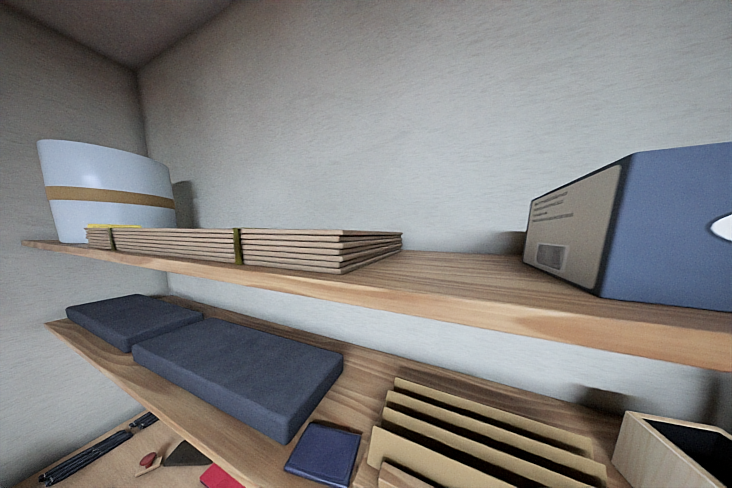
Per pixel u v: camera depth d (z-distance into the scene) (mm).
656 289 93
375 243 213
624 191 93
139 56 626
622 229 95
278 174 495
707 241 84
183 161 649
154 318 506
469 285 124
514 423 245
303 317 531
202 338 415
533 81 281
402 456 212
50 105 551
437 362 398
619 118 253
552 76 273
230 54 501
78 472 566
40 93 536
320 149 436
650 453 196
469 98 314
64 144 401
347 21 373
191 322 523
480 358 364
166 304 603
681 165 85
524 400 318
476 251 341
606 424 279
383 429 227
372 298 118
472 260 243
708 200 83
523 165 299
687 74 228
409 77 344
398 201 383
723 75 218
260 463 226
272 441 250
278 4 426
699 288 87
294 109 448
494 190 318
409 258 254
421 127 348
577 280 121
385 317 431
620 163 97
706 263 85
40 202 549
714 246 84
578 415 292
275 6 430
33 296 551
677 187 86
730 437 192
